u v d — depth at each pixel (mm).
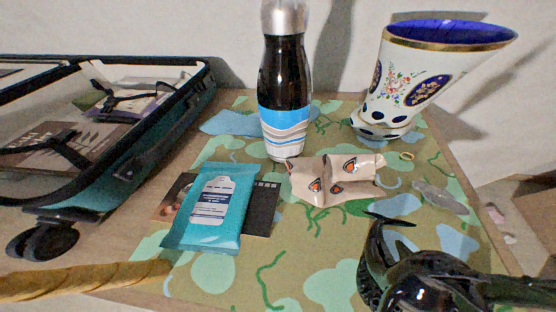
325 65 453
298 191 286
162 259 227
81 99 461
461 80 437
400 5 331
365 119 350
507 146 614
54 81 444
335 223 260
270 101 202
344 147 361
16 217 291
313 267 224
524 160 666
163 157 367
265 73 181
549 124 512
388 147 355
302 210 275
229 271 226
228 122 415
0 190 315
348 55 423
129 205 297
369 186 287
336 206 277
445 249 231
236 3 365
